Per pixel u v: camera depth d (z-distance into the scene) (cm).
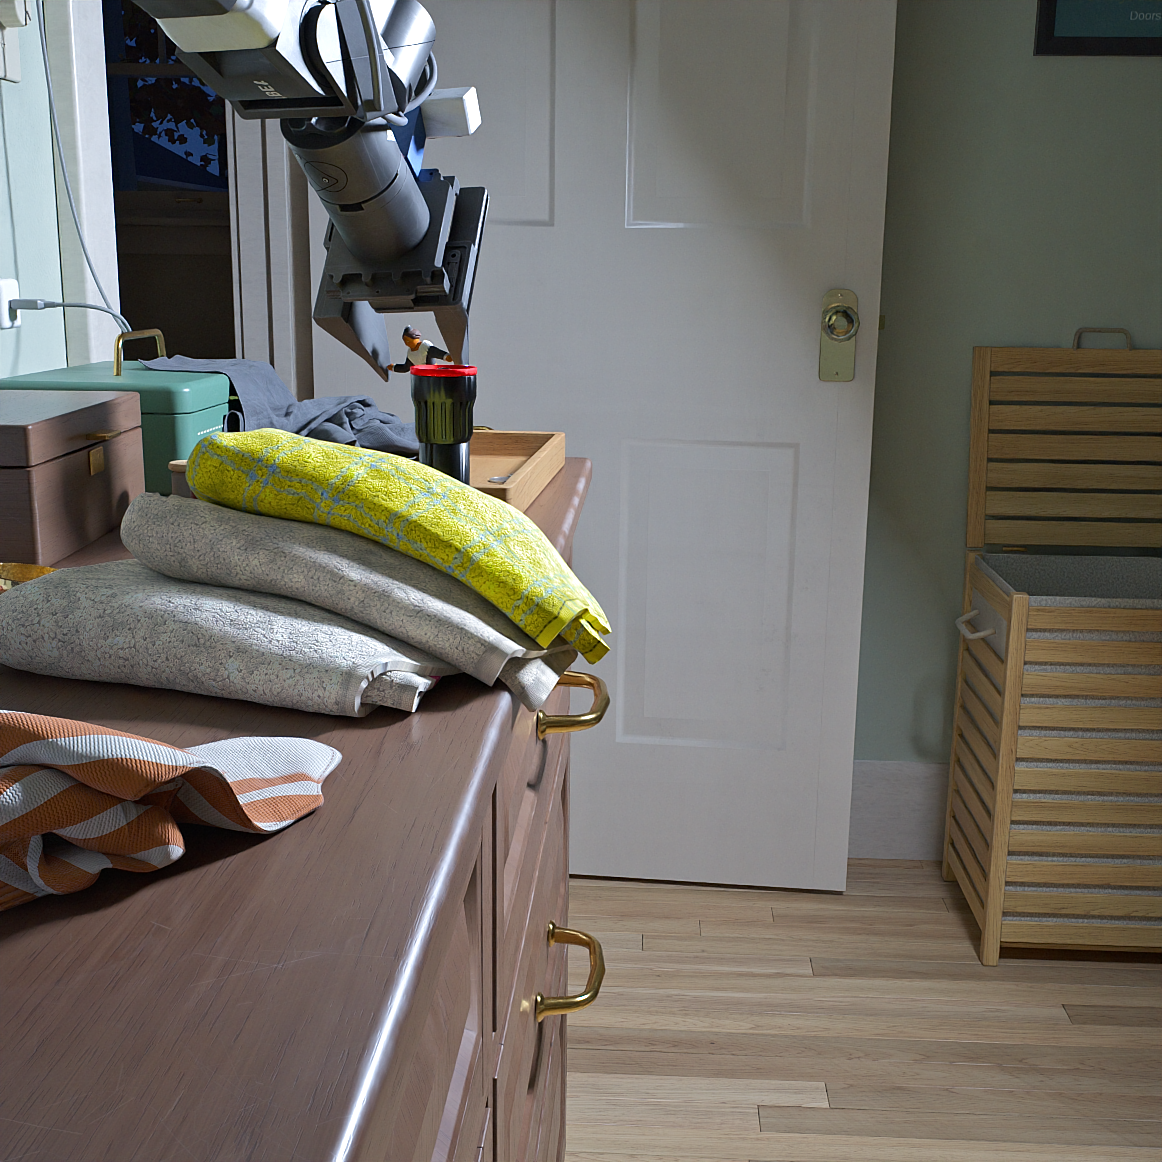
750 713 236.5
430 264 89.4
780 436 225.6
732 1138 175.1
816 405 223.9
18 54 123.6
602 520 232.2
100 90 138.9
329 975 37.2
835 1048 195.3
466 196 94.3
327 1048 33.8
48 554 84.4
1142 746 209.7
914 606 248.3
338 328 93.6
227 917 40.4
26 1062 33.1
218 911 40.8
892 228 234.3
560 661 67.0
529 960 101.1
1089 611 205.6
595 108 218.0
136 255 461.9
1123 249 233.1
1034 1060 193.0
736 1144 173.9
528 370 228.2
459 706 59.6
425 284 89.5
